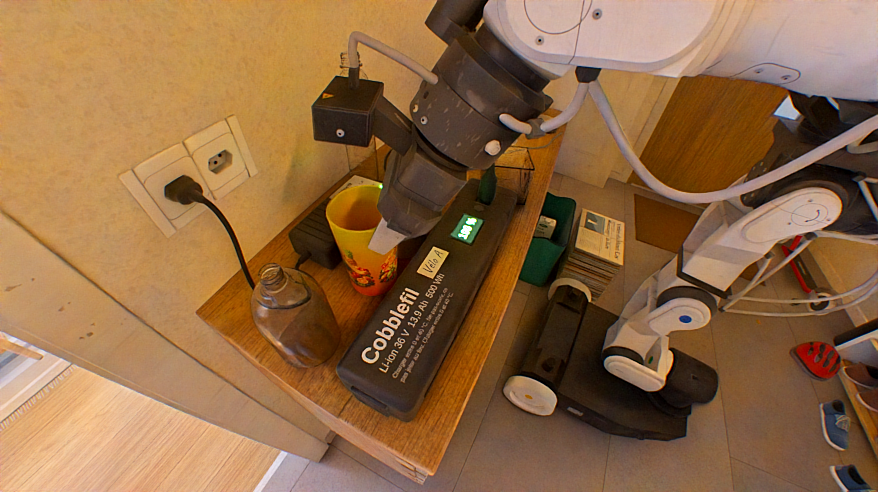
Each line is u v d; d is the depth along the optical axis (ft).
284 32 1.162
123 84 0.751
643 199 6.649
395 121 0.789
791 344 4.018
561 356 3.448
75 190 0.732
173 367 1.174
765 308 4.514
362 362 0.906
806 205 1.326
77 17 0.612
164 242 1.030
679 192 0.621
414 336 0.970
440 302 1.060
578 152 6.655
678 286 2.199
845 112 0.514
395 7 1.738
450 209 1.402
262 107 1.221
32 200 0.654
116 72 0.725
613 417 2.986
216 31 0.924
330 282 1.362
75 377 3.631
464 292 1.091
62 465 2.896
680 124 5.713
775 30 0.390
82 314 0.807
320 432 3.023
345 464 3.160
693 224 6.072
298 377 1.057
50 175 0.672
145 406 3.446
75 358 0.820
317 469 3.108
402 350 0.936
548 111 2.776
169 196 0.952
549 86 6.062
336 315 1.246
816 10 0.357
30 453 2.945
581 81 0.549
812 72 0.414
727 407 3.437
